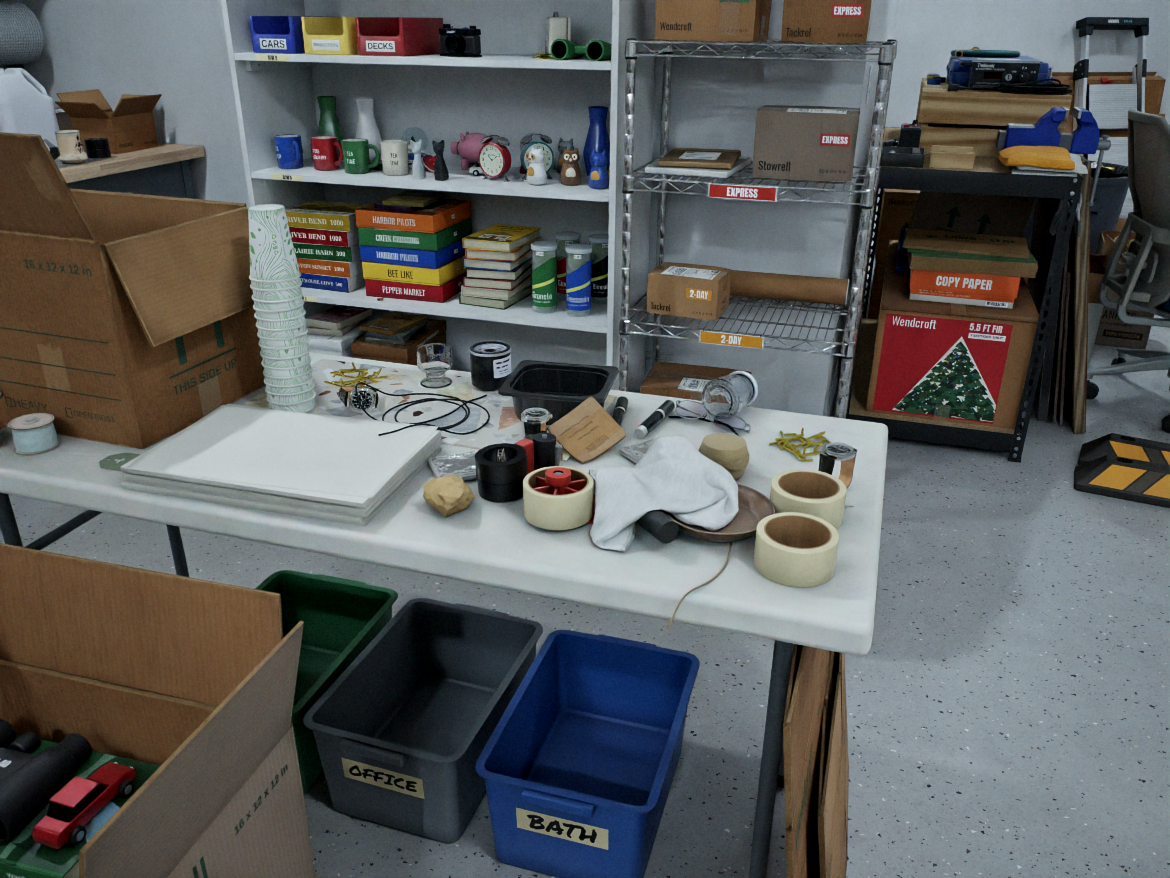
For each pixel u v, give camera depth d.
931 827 1.720
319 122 3.070
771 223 2.885
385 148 2.816
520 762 1.730
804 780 1.219
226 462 1.317
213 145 3.375
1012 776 1.837
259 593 0.989
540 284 2.816
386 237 2.914
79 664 1.088
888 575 2.494
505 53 2.904
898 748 1.905
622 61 2.467
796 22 2.315
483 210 3.134
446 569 1.185
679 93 2.816
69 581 1.056
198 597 1.013
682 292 2.674
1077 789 1.808
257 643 1.008
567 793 1.496
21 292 1.388
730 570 1.139
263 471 1.293
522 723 1.724
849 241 3.248
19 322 1.414
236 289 1.511
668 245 3.012
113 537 2.636
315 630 2.109
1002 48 5.563
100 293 1.335
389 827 1.708
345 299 2.980
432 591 2.405
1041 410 3.437
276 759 1.008
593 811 1.480
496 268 2.855
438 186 2.726
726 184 2.426
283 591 2.088
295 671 0.982
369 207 2.940
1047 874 1.628
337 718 1.735
